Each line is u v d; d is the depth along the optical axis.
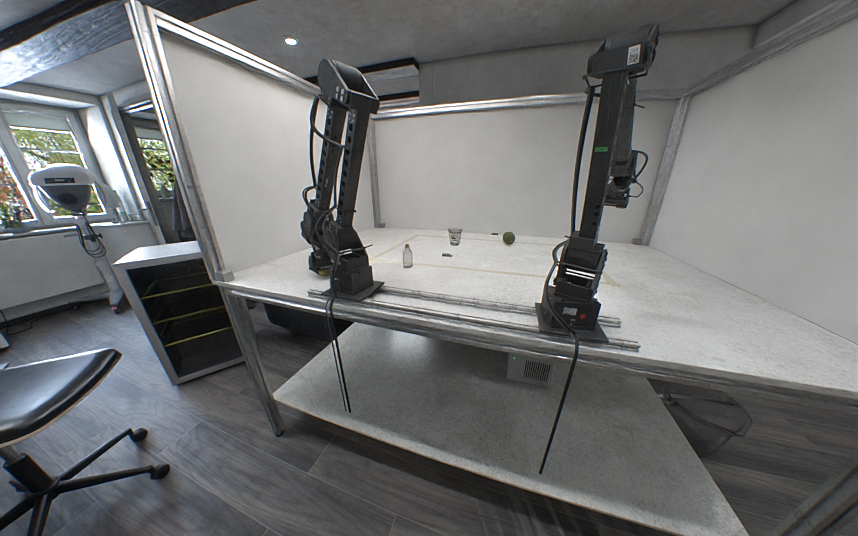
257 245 1.005
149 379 1.476
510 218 1.597
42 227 2.204
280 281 0.839
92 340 1.844
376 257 1.117
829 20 0.540
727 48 1.320
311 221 0.711
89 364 0.798
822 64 0.582
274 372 1.571
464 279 0.861
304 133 1.163
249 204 0.952
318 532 0.821
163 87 0.633
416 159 1.657
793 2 1.061
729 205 0.853
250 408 1.305
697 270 0.959
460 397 1.133
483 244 1.364
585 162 1.357
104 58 1.583
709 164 0.963
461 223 1.713
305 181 1.208
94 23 1.132
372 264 1.021
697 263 0.985
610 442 0.912
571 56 1.573
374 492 0.945
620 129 0.553
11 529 0.765
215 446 1.098
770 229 0.699
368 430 0.972
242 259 0.951
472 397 1.133
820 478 0.927
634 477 0.792
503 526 0.841
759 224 0.735
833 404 0.390
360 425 0.993
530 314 0.623
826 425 1.148
